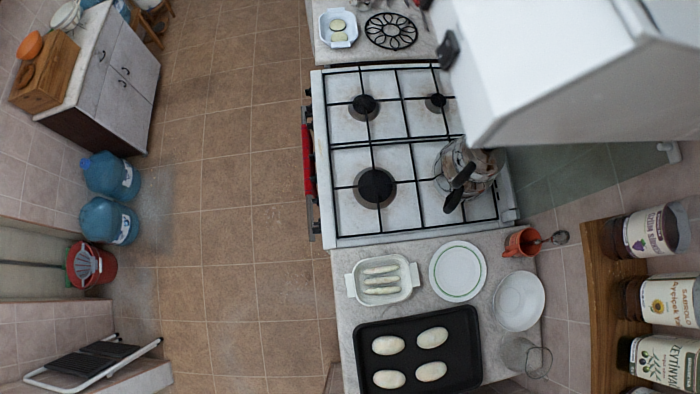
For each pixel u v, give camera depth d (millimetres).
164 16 2231
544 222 777
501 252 831
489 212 909
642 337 334
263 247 1747
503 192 915
